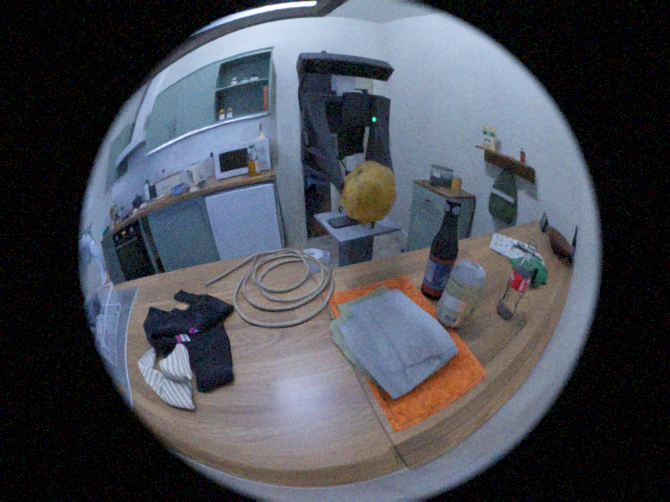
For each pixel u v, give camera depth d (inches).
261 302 16.67
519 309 14.12
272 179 58.84
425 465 4.87
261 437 7.37
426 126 64.17
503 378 9.02
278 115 68.51
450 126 53.61
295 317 15.46
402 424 8.23
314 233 104.94
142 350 9.73
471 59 26.32
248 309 15.94
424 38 36.17
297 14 3.23
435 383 10.23
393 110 78.84
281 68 57.01
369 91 71.34
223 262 21.42
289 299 16.65
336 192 73.05
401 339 12.64
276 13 2.26
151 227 50.08
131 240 44.84
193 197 52.84
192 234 58.28
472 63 27.81
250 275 19.62
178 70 28.25
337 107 9.66
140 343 10.26
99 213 27.40
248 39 38.78
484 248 23.21
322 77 9.61
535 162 28.30
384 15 31.04
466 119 46.09
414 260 21.41
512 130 31.55
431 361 11.20
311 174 211.87
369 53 61.14
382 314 14.52
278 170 80.07
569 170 13.41
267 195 60.78
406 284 18.13
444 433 7.06
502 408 6.53
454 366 11.00
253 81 49.33
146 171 54.71
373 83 70.65
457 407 8.47
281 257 22.17
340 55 7.05
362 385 10.88
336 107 9.65
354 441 7.66
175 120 43.41
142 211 45.70
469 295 11.89
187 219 55.37
